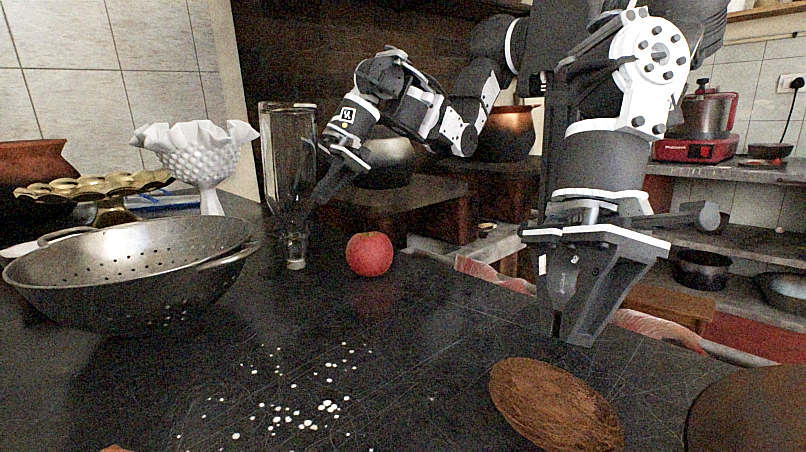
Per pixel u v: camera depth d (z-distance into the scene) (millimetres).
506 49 735
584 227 256
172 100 1186
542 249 311
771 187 2170
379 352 375
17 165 840
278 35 1353
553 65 668
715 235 2147
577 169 275
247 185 1390
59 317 357
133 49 1104
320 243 686
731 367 333
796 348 1742
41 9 974
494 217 1597
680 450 259
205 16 1202
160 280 354
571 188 275
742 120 2195
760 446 220
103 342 416
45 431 302
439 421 291
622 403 300
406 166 1262
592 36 302
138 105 1135
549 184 753
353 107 544
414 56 1757
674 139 2043
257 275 565
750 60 2120
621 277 259
